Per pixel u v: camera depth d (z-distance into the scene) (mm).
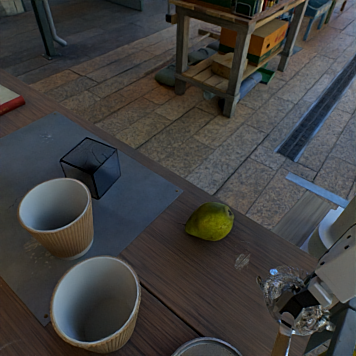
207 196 582
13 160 627
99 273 382
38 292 434
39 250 481
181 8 1961
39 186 438
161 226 527
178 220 538
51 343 389
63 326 323
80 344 294
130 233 512
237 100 2343
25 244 488
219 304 435
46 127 713
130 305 412
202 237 486
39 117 742
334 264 336
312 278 365
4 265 461
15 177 593
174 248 497
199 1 1844
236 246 505
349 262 327
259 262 486
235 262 484
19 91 824
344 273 331
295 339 406
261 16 1780
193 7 1851
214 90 2177
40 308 418
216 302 436
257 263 484
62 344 389
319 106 2448
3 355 377
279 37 2526
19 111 756
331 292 341
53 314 313
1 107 727
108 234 509
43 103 788
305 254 500
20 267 459
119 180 600
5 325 402
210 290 449
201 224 470
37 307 419
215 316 422
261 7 1760
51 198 463
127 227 521
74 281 360
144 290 444
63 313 341
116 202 559
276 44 2548
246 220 545
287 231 733
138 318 416
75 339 324
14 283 441
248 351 393
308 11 3265
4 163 619
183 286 451
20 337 392
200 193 587
